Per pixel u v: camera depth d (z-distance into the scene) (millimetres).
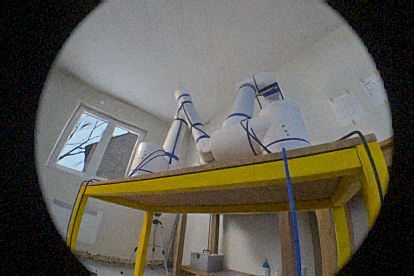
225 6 1470
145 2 1437
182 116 1224
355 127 1096
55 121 1944
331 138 1224
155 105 2822
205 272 1179
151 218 954
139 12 1525
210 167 359
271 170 289
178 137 1142
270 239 1302
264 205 655
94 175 2136
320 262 860
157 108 2889
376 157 207
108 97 2624
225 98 2583
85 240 1656
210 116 2995
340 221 489
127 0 1398
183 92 1159
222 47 1864
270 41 1750
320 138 1300
